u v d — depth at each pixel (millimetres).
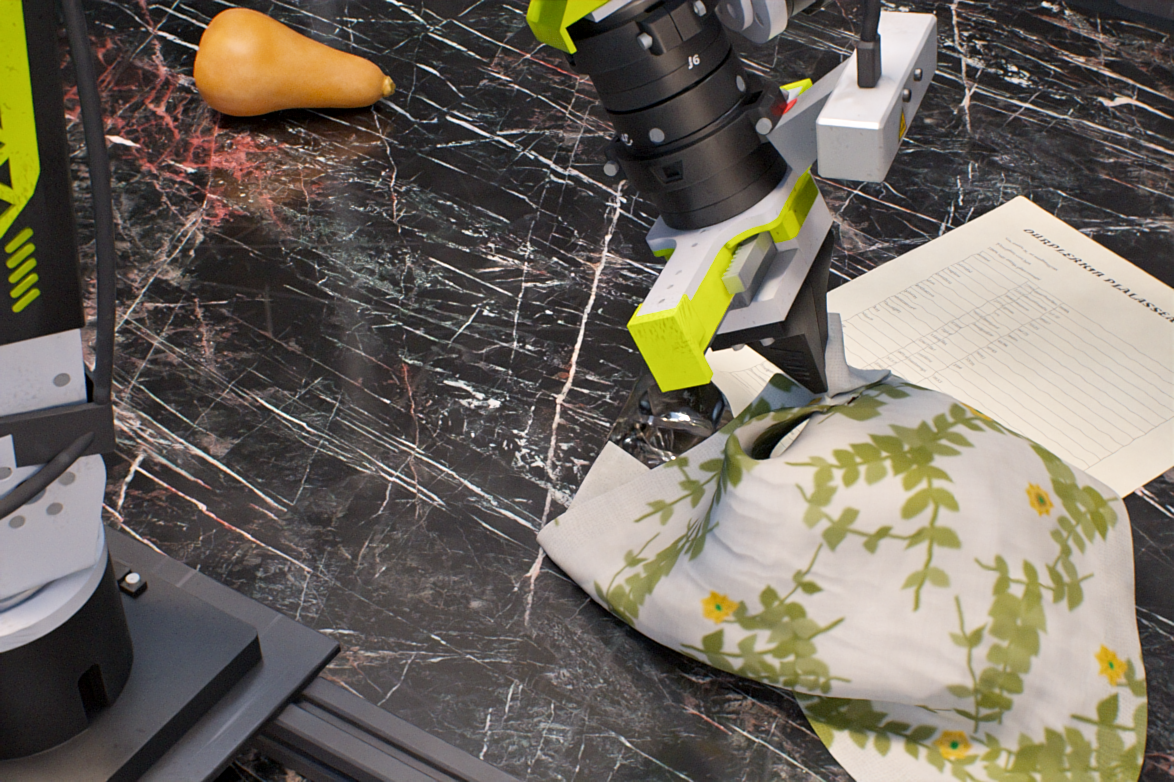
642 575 842
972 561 781
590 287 1059
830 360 818
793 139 740
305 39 1181
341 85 1182
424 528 912
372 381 998
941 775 793
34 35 587
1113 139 1170
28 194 616
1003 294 1049
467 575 888
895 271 1066
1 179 611
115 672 759
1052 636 787
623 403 982
